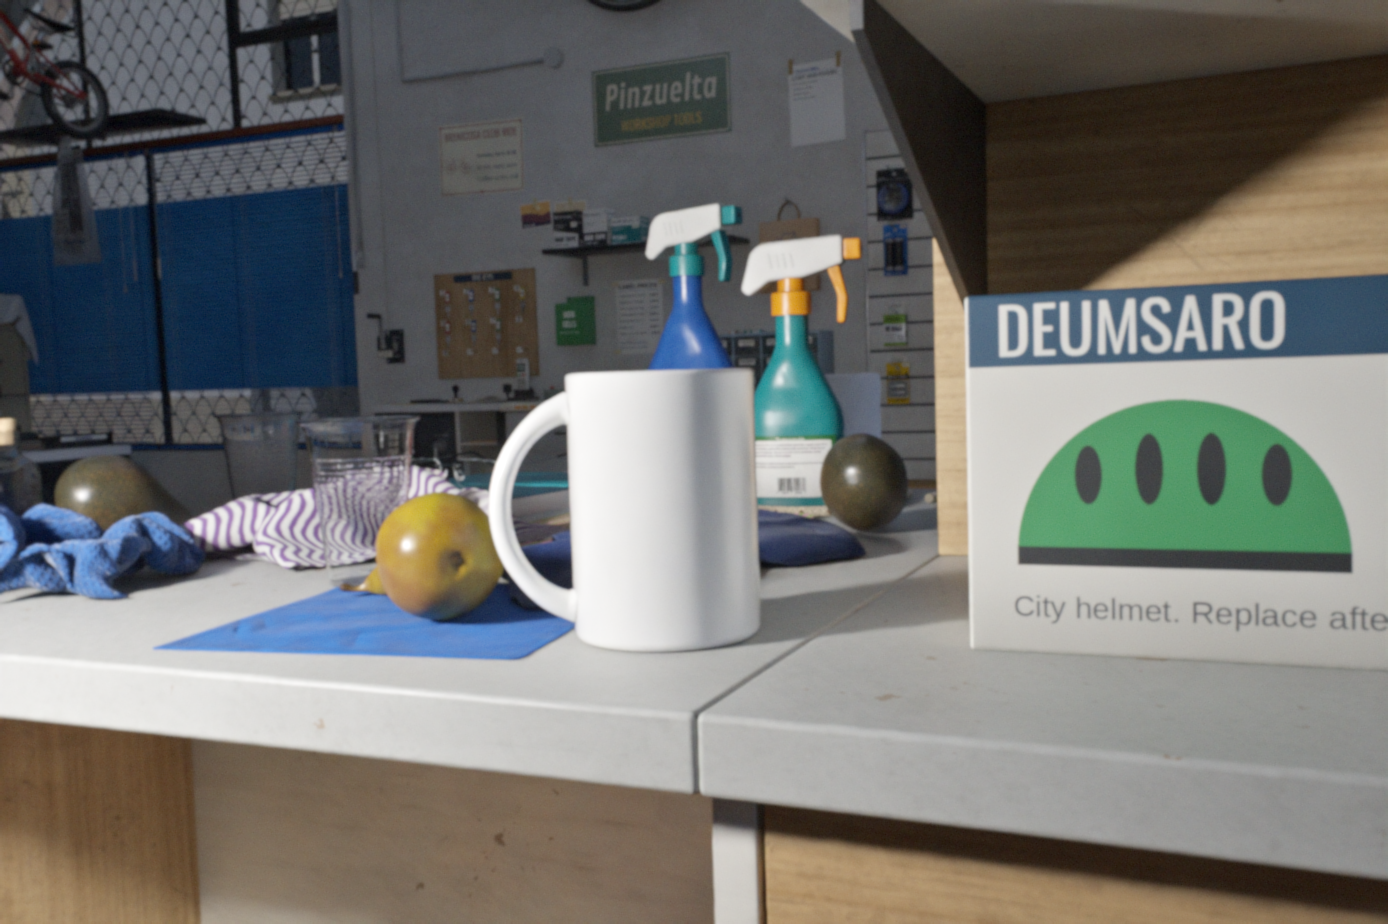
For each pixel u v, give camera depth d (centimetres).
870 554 79.4
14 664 57.6
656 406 52.4
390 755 49.4
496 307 527.4
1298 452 47.2
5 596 74.5
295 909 103.3
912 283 455.8
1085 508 50.1
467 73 527.8
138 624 64.1
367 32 546.4
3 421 87.4
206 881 107.0
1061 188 73.4
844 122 463.9
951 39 59.7
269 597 70.8
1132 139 71.6
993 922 43.4
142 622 64.6
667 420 52.5
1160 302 48.5
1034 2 54.1
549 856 92.9
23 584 71.9
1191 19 57.9
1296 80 68.1
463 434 499.0
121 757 100.1
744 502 54.7
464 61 527.9
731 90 481.1
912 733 40.9
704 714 43.9
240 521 86.0
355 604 67.0
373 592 68.9
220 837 106.0
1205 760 37.3
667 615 53.1
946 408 77.1
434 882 97.3
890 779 41.1
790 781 42.6
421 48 536.0
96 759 98.0
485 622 60.9
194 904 107.0
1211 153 70.0
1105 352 49.4
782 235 472.6
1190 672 47.5
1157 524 49.2
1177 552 49.0
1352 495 46.7
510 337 527.9
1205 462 48.4
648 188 498.5
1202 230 70.5
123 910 100.4
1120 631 50.0
